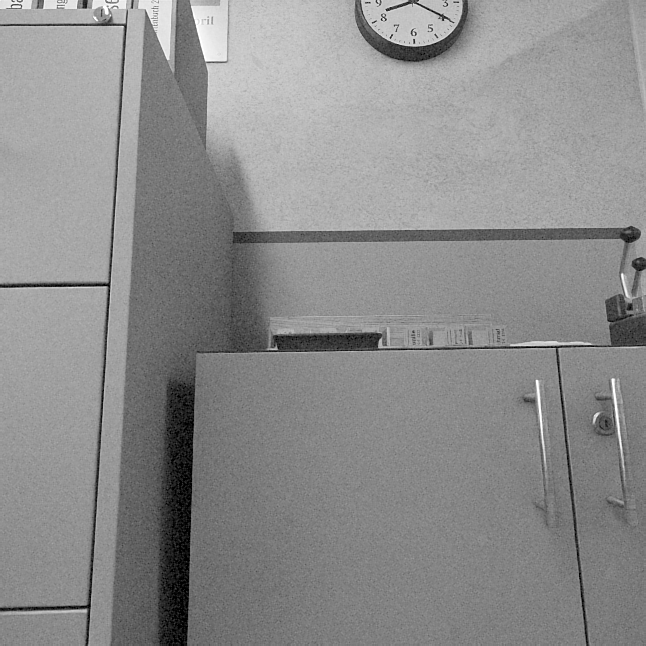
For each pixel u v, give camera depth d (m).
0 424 0.486
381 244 1.181
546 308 1.159
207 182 0.894
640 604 0.577
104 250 0.520
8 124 0.544
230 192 1.198
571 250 1.186
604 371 0.626
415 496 0.595
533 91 1.262
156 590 0.581
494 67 1.273
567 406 0.618
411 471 0.600
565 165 1.227
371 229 1.187
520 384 0.622
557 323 1.153
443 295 1.161
